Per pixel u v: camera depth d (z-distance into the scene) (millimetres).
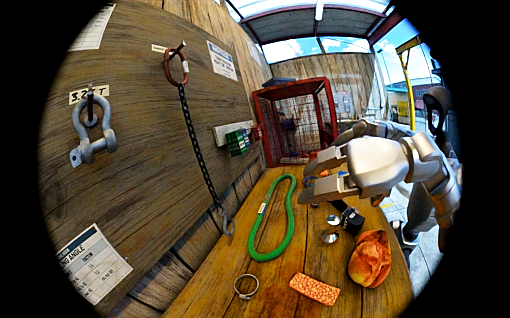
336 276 170
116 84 125
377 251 127
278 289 193
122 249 119
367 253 140
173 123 275
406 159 66
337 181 128
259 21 1325
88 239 63
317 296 138
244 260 298
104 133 98
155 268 185
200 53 352
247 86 863
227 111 517
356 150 121
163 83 235
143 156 201
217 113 451
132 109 172
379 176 85
